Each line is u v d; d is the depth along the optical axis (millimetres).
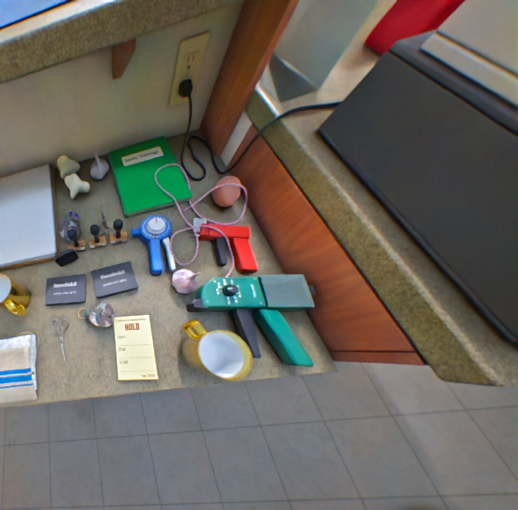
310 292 319
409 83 216
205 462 868
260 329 353
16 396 382
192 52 405
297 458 819
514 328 182
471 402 782
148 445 928
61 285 445
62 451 984
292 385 906
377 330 260
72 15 255
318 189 300
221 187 418
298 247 346
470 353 193
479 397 783
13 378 381
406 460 761
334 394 868
